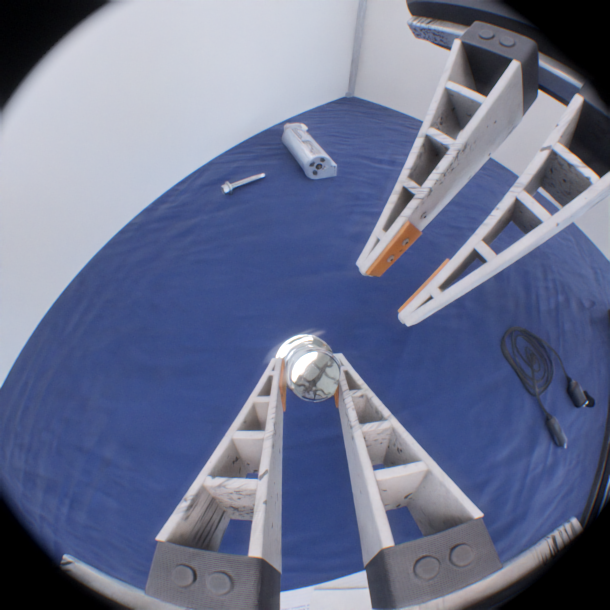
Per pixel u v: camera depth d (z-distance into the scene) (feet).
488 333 1.075
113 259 1.215
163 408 0.885
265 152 1.679
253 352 1.014
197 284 1.150
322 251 1.253
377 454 0.203
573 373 0.953
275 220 1.342
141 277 1.162
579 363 0.980
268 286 1.154
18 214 0.636
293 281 1.170
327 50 1.637
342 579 0.580
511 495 0.693
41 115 0.476
